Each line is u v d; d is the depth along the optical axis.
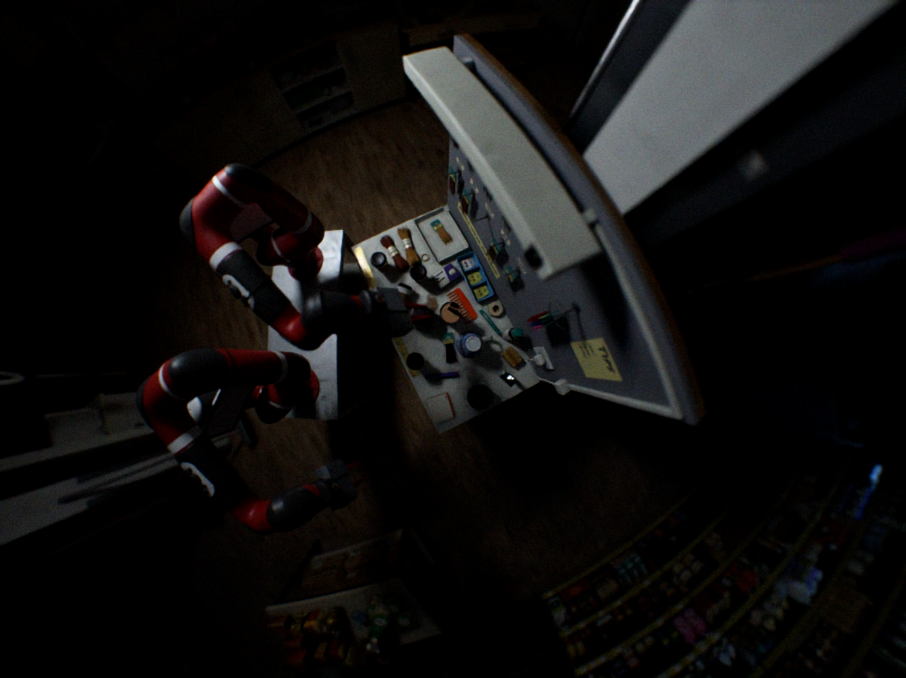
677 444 1.857
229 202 0.432
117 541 0.902
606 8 1.674
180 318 1.744
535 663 1.026
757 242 0.240
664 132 0.206
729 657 0.531
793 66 0.071
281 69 1.404
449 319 0.897
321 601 0.924
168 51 0.831
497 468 1.771
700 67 0.132
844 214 0.112
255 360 0.559
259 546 1.567
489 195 0.591
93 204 1.072
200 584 1.433
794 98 0.089
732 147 0.161
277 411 0.734
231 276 0.461
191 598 1.385
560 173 0.363
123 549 1.263
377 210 1.938
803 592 0.532
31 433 0.511
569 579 1.591
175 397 0.363
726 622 0.680
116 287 1.715
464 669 1.130
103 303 1.683
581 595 1.535
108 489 0.656
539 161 0.338
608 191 0.334
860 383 1.266
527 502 1.749
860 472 0.704
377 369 1.806
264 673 1.315
